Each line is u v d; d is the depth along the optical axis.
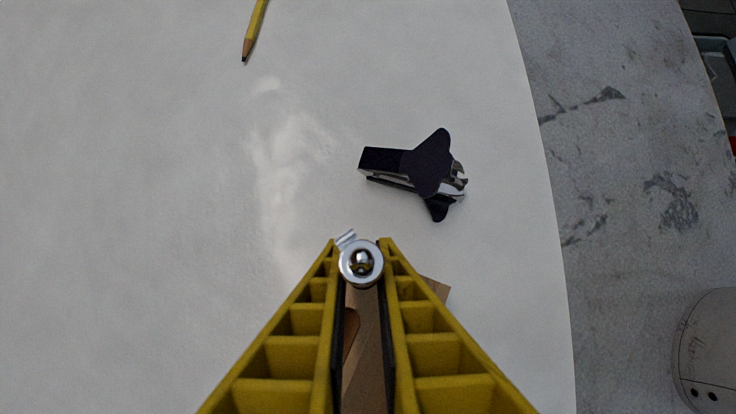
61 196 0.226
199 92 0.243
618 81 0.256
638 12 0.272
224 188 0.231
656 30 0.269
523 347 0.218
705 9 1.236
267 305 0.218
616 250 0.231
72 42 0.251
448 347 0.075
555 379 0.214
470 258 0.227
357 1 0.260
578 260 0.229
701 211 0.239
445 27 0.257
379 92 0.246
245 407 0.061
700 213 0.239
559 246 0.230
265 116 0.241
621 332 0.221
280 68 0.248
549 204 0.235
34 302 0.212
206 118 0.239
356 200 0.232
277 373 0.075
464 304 0.222
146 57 0.248
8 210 0.223
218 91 0.243
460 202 0.225
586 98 0.252
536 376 0.214
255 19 0.247
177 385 0.207
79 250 0.220
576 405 0.212
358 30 0.255
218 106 0.241
